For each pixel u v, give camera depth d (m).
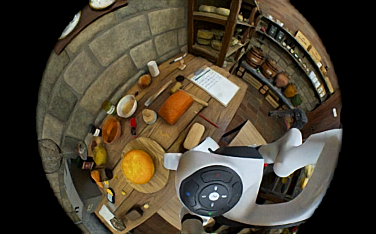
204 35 0.554
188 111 0.464
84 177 0.195
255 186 0.094
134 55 0.385
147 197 0.301
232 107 0.479
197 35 0.594
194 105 0.477
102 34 0.130
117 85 0.419
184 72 0.572
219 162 0.083
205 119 0.444
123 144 0.393
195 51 0.682
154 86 0.530
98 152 0.305
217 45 0.569
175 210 0.381
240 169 0.082
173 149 0.396
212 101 0.489
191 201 0.066
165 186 0.332
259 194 0.608
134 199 0.286
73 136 0.217
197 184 0.072
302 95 0.852
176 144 0.405
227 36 0.396
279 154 0.214
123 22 0.165
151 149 0.369
